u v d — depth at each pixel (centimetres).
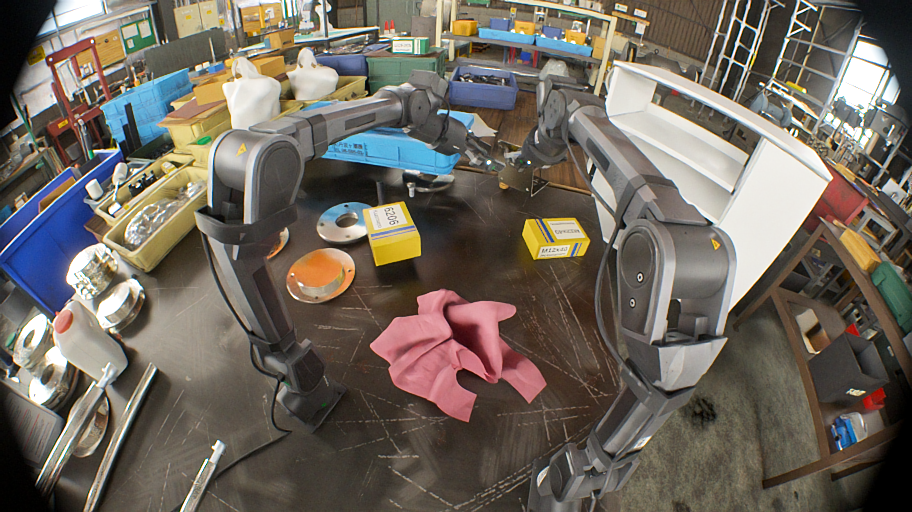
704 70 459.3
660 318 18.2
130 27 266.3
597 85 249.0
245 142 22.2
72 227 74.1
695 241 18.2
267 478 36.9
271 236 26.3
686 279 18.0
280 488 36.3
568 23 649.8
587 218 89.1
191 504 26.6
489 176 101.9
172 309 56.4
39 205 64.5
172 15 317.4
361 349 55.7
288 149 24.0
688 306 22.4
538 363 55.7
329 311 61.1
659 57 241.9
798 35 293.7
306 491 36.8
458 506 37.7
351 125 33.3
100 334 37.4
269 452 40.0
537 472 41.2
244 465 37.5
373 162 84.7
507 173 72.5
